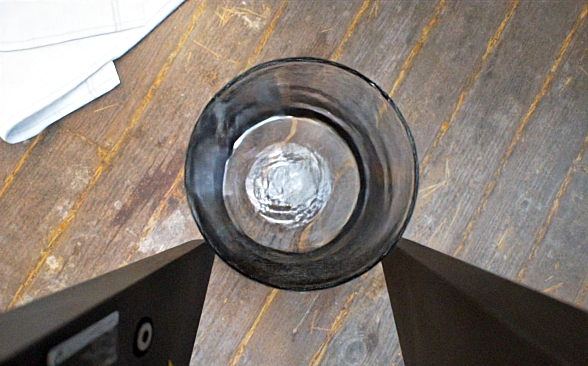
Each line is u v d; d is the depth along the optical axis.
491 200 0.189
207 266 0.114
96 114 0.182
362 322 0.182
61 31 0.177
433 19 0.194
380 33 0.192
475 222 0.188
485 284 0.060
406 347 0.089
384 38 0.192
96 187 0.180
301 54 0.189
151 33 0.186
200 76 0.186
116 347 0.059
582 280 0.189
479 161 0.190
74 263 0.177
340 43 0.190
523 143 0.192
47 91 0.174
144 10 0.184
